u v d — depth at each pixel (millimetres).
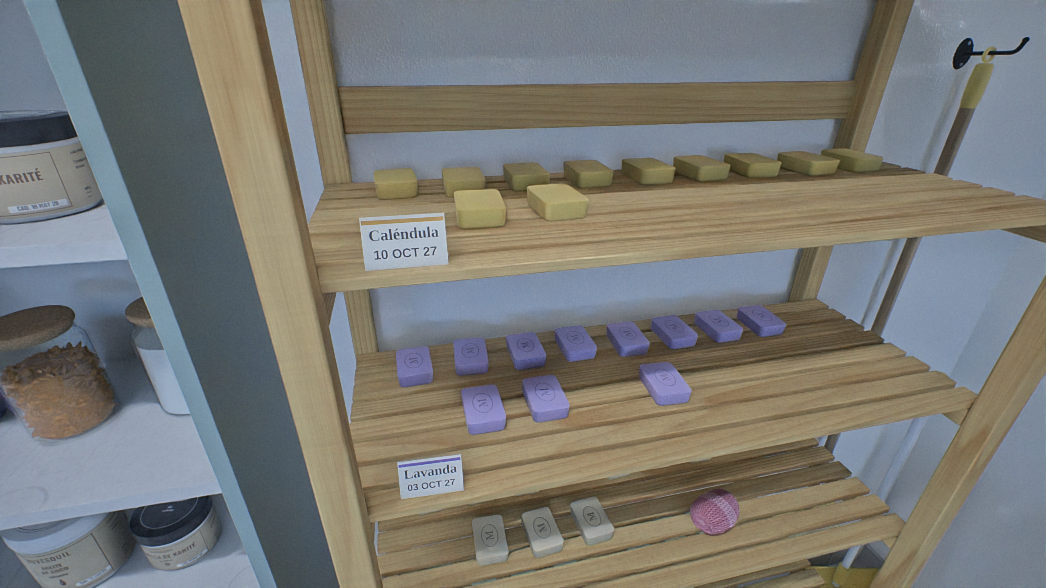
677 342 799
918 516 782
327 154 647
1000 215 551
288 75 640
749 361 786
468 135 728
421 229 412
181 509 727
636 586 735
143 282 407
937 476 745
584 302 914
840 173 731
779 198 608
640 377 730
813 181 686
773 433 633
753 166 690
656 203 586
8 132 401
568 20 688
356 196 607
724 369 758
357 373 744
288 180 317
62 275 666
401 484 536
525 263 425
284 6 606
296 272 343
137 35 414
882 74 783
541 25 683
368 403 682
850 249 1008
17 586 710
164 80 454
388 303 822
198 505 734
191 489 527
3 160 405
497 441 625
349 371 865
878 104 807
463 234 488
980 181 1006
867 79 790
